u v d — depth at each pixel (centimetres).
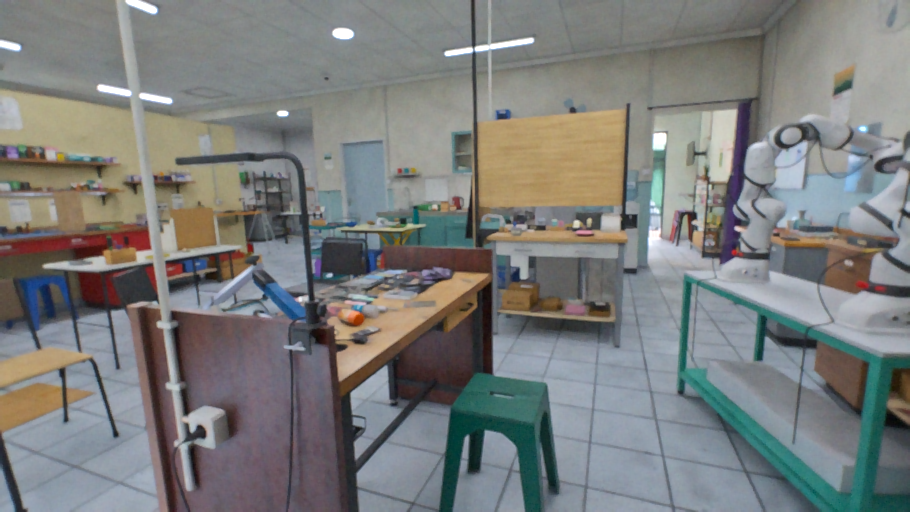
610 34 497.3
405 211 640.2
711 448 179.1
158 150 514.4
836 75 327.4
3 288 193.8
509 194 365.9
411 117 670.0
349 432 97.5
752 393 176.1
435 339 215.0
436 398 220.5
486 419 129.0
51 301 401.3
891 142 170.9
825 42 346.9
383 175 717.6
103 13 406.9
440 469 170.0
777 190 436.2
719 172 674.8
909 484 129.6
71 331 362.1
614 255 285.1
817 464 140.5
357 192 742.2
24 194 387.4
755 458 171.8
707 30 492.4
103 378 265.0
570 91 577.3
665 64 531.2
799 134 170.9
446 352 213.8
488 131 363.8
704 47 513.4
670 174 863.9
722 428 193.6
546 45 529.8
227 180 608.2
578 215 542.5
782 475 161.5
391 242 652.9
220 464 102.3
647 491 154.8
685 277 216.4
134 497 158.5
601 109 566.7
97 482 167.5
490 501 151.8
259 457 96.6
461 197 638.4
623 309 385.4
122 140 476.3
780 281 189.8
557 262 362.0
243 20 431.3
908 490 130.0
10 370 174.5
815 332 131.4
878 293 125.3
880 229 125.5
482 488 158.6
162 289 97.2
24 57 525.3
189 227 330.8
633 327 335.5
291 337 87.0
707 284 195.3
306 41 494.8
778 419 159.0
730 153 614.7
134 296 209.2
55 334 355.0
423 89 655.0
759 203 183.0
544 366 266.1
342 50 529.0
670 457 173.8
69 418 217.3
